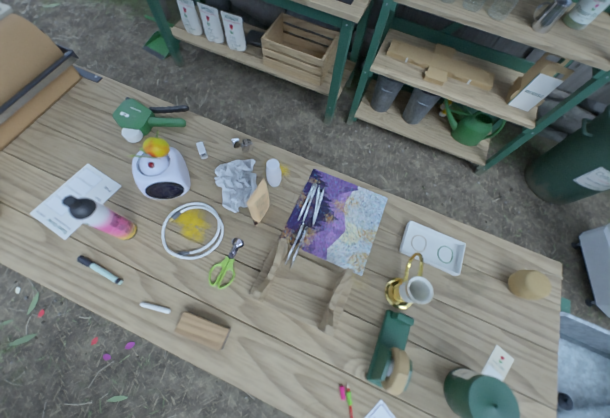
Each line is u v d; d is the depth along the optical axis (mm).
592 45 1164
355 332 653
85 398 1289
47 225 705
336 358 628
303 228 747
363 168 1905
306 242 731
